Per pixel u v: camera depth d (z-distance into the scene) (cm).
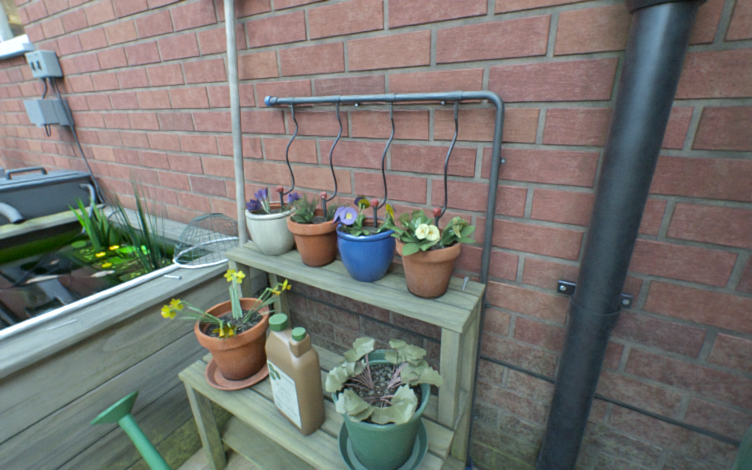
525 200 66.8
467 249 76.5
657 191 55.6
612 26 51.9
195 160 118.8
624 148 48.2
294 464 88.0
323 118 85.1
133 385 83.1
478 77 63.9
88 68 136.1
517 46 59.1
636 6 43.5
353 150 83.7
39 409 68.0
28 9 145.9
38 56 143.0
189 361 95.3
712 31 46.9
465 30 62.4
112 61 125.5
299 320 118.0
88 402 75.3
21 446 66.5
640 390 67.1
